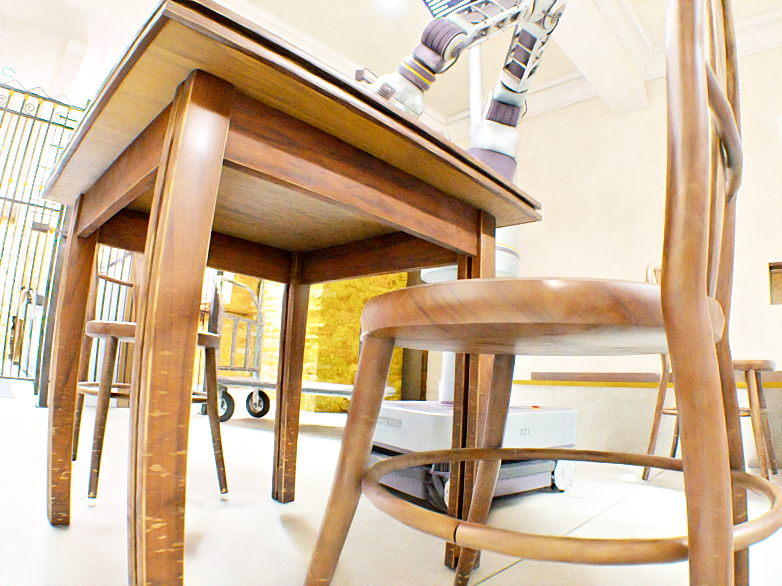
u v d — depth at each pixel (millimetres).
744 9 2648
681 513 1147
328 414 4013
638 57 3308
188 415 466
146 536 415
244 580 728
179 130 483
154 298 452
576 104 3918
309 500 1291
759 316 2681
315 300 4274
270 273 1288
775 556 753
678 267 272
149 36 434
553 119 4075
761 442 1269
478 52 1825
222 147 516
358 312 4518
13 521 773
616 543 262
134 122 618
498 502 1356
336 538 460
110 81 521
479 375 872
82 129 631
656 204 3315
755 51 2793
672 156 282
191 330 477
